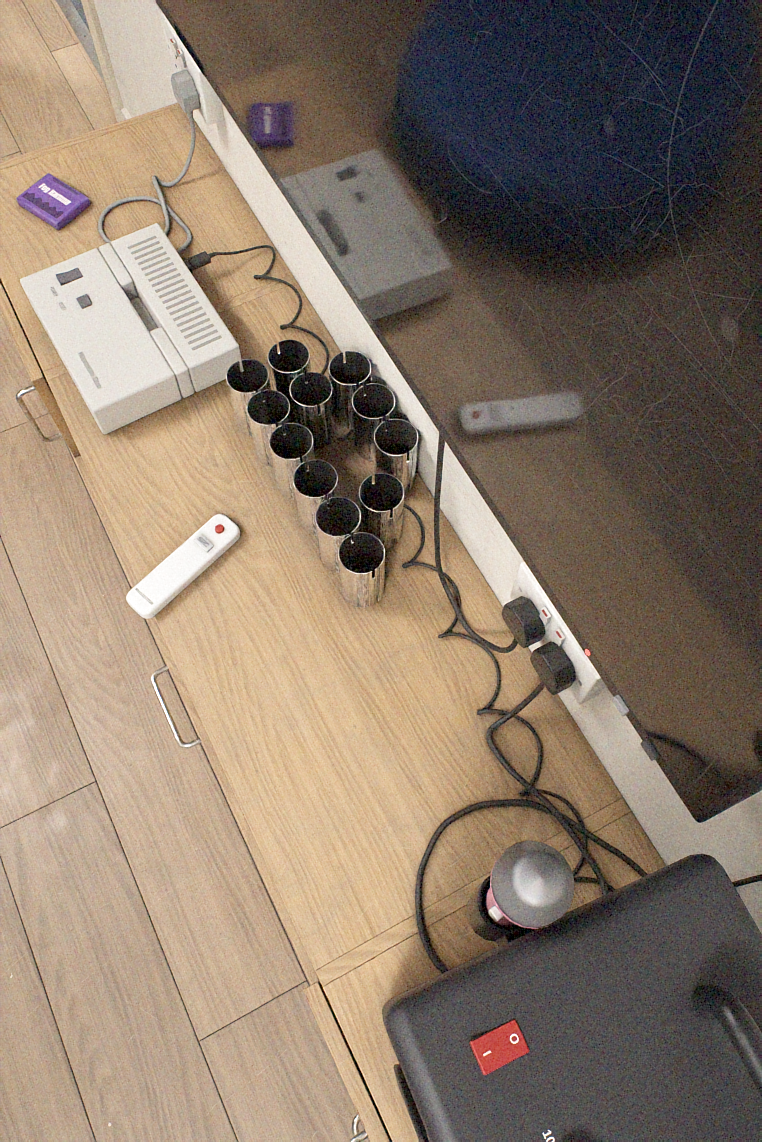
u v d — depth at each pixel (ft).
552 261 1.735
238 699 3.635
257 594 3.830
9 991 4.669
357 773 3.511
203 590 3.837
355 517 3.742
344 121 2.373
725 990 1.789
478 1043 1.821
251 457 4.118
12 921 4.812
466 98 1.765
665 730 2.190
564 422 1.977
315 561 3.897
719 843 2.869
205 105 4.386
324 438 4.164
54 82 7.606
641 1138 1.765
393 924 3.279
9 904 4.848
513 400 2.167
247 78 2.961
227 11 2.853
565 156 1.551
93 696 5.340
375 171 2.329
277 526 3.969
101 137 4.992
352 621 3.780
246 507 4.008
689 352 1.473
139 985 4.684
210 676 3.675
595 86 1.401
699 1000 1.823
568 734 3.580
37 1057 4.543
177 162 4.913
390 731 3.582
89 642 5.484
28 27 7.905
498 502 2.549
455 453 2.704
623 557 1.998
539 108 1.559
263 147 3.131
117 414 4.076
